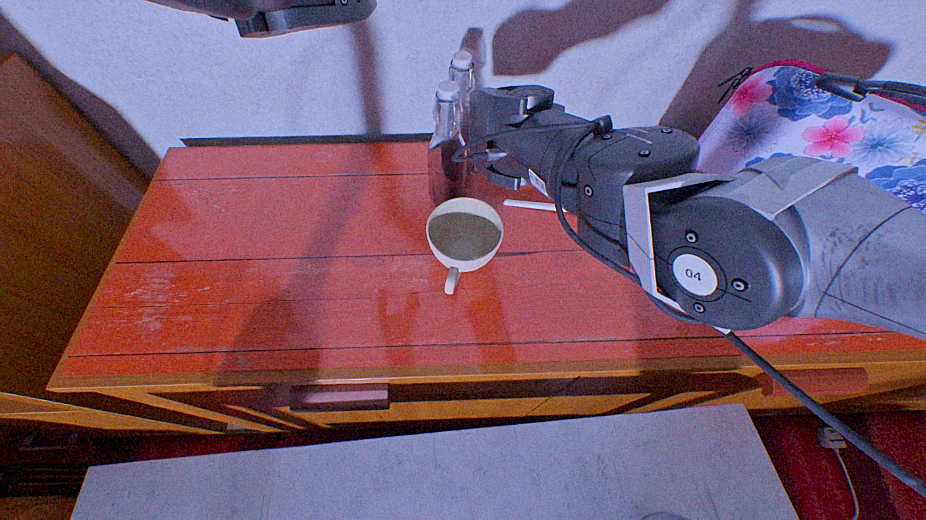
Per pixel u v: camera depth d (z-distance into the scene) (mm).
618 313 490
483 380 512
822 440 1002
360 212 579
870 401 843
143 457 994
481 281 515
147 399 553
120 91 596
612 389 601
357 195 597
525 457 450
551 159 264
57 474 827
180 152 648
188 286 512
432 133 690
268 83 592
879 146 381
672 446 456
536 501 427
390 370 454
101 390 456
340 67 573
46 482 805
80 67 560
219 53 548
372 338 473
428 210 581
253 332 477
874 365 470
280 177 617
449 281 462
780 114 419
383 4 498
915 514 928
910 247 122
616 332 477
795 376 508
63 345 578
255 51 548
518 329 479
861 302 133
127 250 542
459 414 802
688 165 195
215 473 441
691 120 682
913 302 120
